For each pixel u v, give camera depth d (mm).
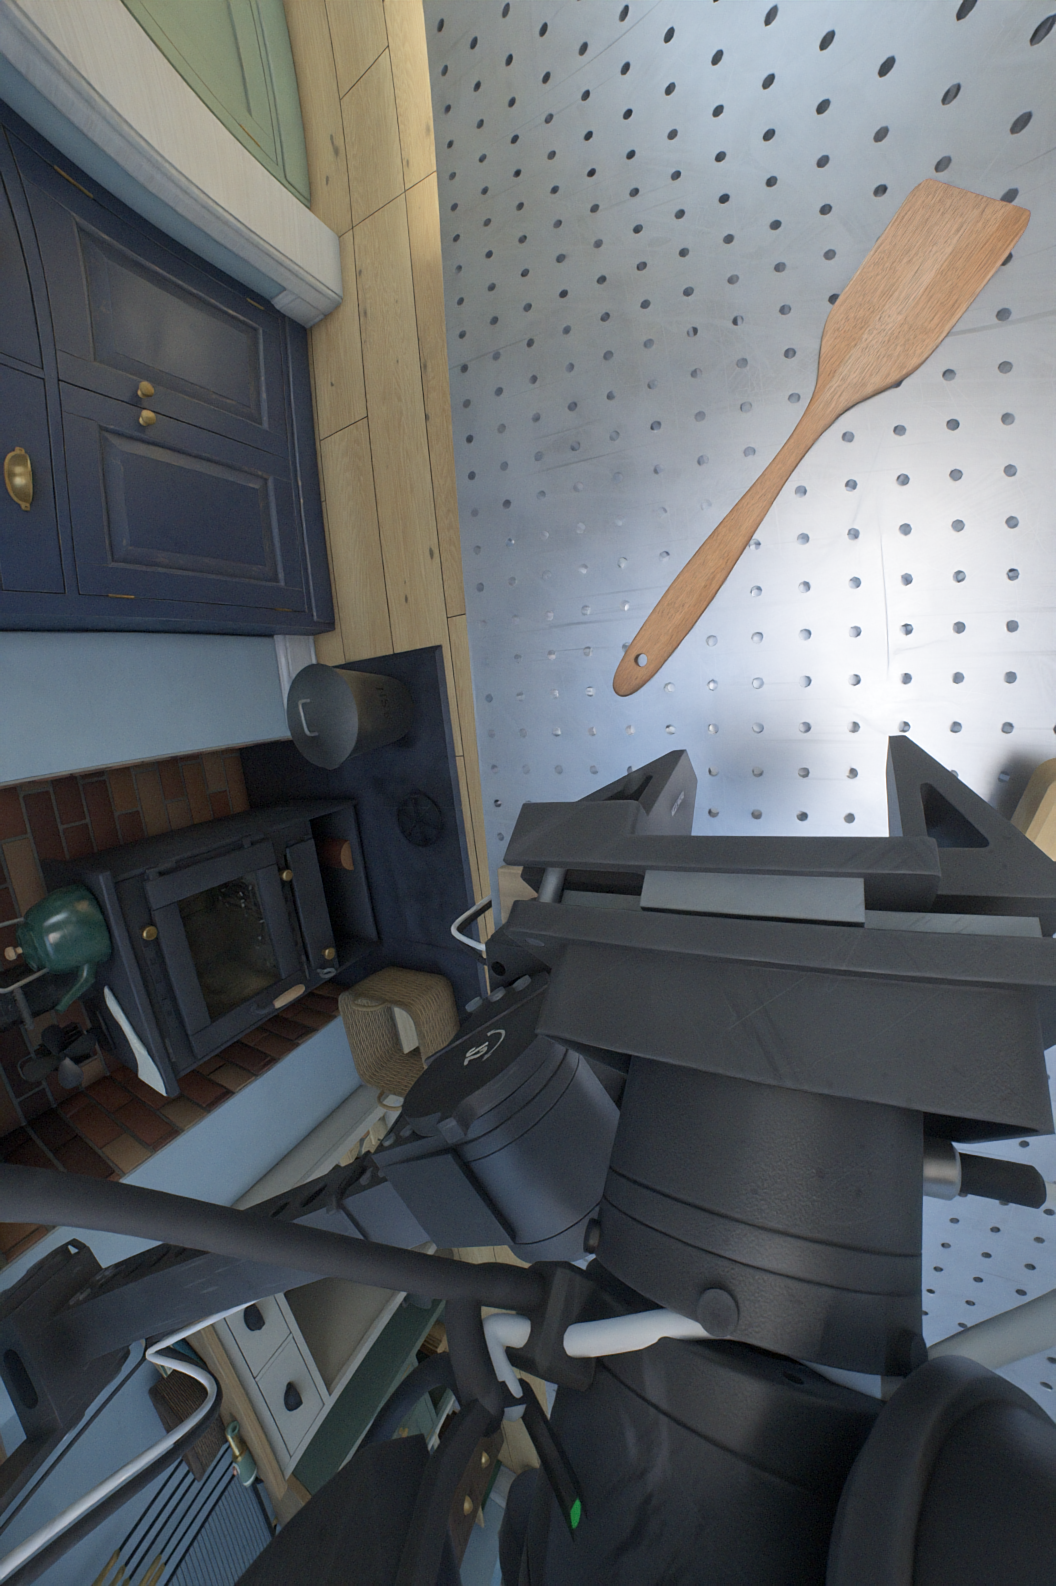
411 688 1312
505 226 265
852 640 242
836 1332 53
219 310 1012
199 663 1154
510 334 282
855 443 220
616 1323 62
